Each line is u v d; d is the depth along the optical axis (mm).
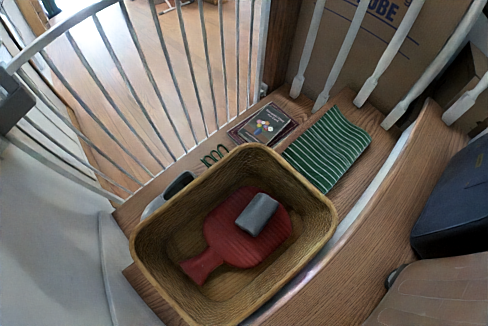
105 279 360
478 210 167
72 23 253
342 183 558
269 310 272
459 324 73
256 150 471
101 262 411
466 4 236
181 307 315
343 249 308
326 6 580
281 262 425
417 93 466
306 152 566
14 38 524
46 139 537
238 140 795
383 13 454
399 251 300
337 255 304
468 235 174
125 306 328
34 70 729
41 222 300
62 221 382
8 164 283
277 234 460
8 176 266
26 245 216
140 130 1065
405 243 305
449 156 389
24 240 219
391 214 332
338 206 529
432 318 109
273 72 862
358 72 678
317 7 529
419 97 709
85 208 550
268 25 690
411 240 290
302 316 259
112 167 967
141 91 1191
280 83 968
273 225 466
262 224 418
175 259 458
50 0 1798
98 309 265
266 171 514
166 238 469
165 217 417
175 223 465
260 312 357
